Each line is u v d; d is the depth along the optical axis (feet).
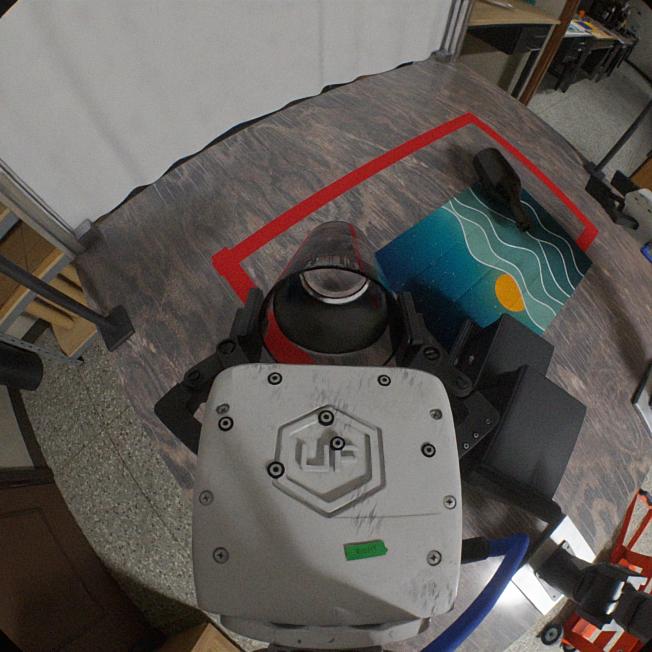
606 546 3.115
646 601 0.440
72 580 2.337
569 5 2.614
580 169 2.015
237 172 1.872
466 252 1.701
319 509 0.293
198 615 2.957
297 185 1.833
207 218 1.760
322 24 1.608
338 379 0.405
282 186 1.830
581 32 4.080
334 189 1.823
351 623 0.212
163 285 1.626
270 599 0.226
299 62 1.810
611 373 1.484
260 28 1.390
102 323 1.374
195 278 1.638
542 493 0.692
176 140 1.775
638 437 1.349
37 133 1.010
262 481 0.309
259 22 1.347
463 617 0.216
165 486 3.552
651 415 1.347
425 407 0.382
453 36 2.171
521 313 1.593
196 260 1.672
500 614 1.077
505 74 4.983
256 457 0.328
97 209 1.722
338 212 1.770
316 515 0.285
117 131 1.379
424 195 1.824
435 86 2.249
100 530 3.260
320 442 0.347
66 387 3.901
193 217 1.764
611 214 1.008
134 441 3.718
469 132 2.048
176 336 1.538
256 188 1.827
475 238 1.733
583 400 1.439
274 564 0.249
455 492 0.310
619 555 2.836
